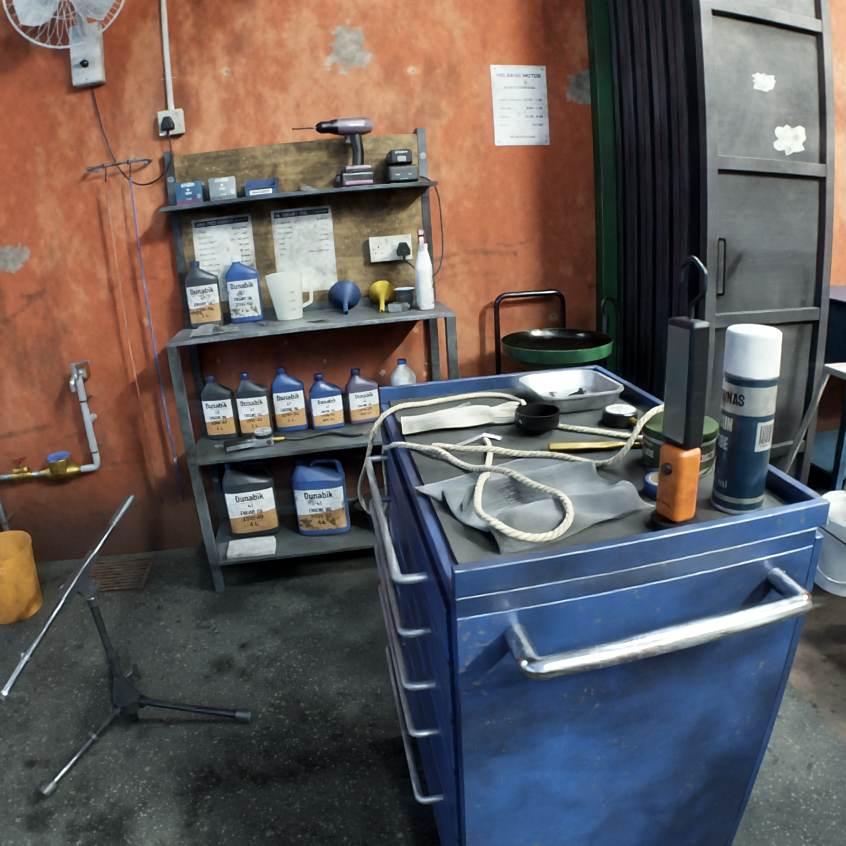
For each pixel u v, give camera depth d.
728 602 0.674
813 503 0.657
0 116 1.870
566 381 1.216
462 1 2.011
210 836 1.232
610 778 0.743
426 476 0.877
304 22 1.958
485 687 0.652
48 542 2.412
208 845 1.208
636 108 2.011
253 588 2.217
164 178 2.058
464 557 0.669
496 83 2.126
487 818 0.730
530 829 0.753
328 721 1.584
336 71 2.034
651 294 2.126
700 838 0.843
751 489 0.687
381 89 2.079
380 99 2.090
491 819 0.732
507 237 2.324
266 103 2.033
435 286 2.342
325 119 2.085
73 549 2.440
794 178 1.775
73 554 2.447
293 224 2.156
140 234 2.106
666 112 1.817
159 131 1.969
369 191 2.161
